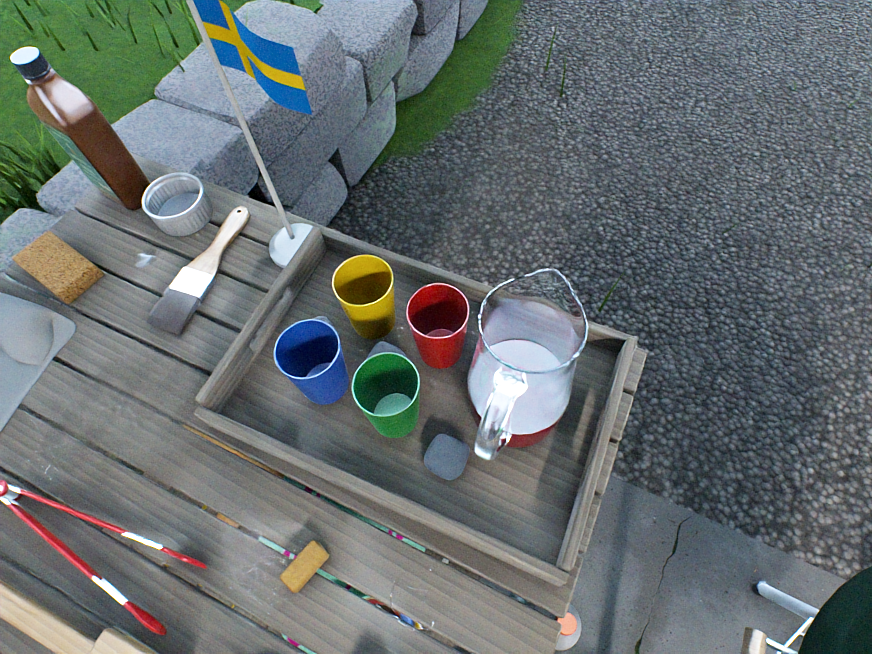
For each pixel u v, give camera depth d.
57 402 0.694
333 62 1.449
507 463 0.639
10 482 0.645
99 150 0.751
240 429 0.626
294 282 0.734
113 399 0.695
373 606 0.576
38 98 0.690
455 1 2.024
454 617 0.570
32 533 0.616
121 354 0.727
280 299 0.785
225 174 1.224
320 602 0.578
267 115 1.284
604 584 1.230
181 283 0.762
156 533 0.614
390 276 0.665
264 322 0.748
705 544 1.268
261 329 0.743
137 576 0.593
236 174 1.259
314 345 0.665
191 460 0.655
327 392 0.641
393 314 0.704
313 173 1.560
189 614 0.574
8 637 0.566
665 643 1.172
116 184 0.799
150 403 0.692
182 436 0.670
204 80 1.307
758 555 1.255
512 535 0.599
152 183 0.816
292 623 0.569
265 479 0.643
